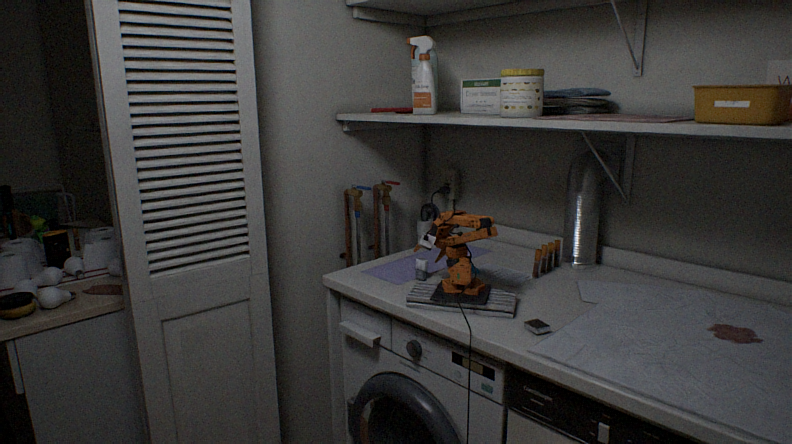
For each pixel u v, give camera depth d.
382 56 1.873
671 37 1.388
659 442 0.919
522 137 1.777
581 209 1.532
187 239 1.337
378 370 1.499
